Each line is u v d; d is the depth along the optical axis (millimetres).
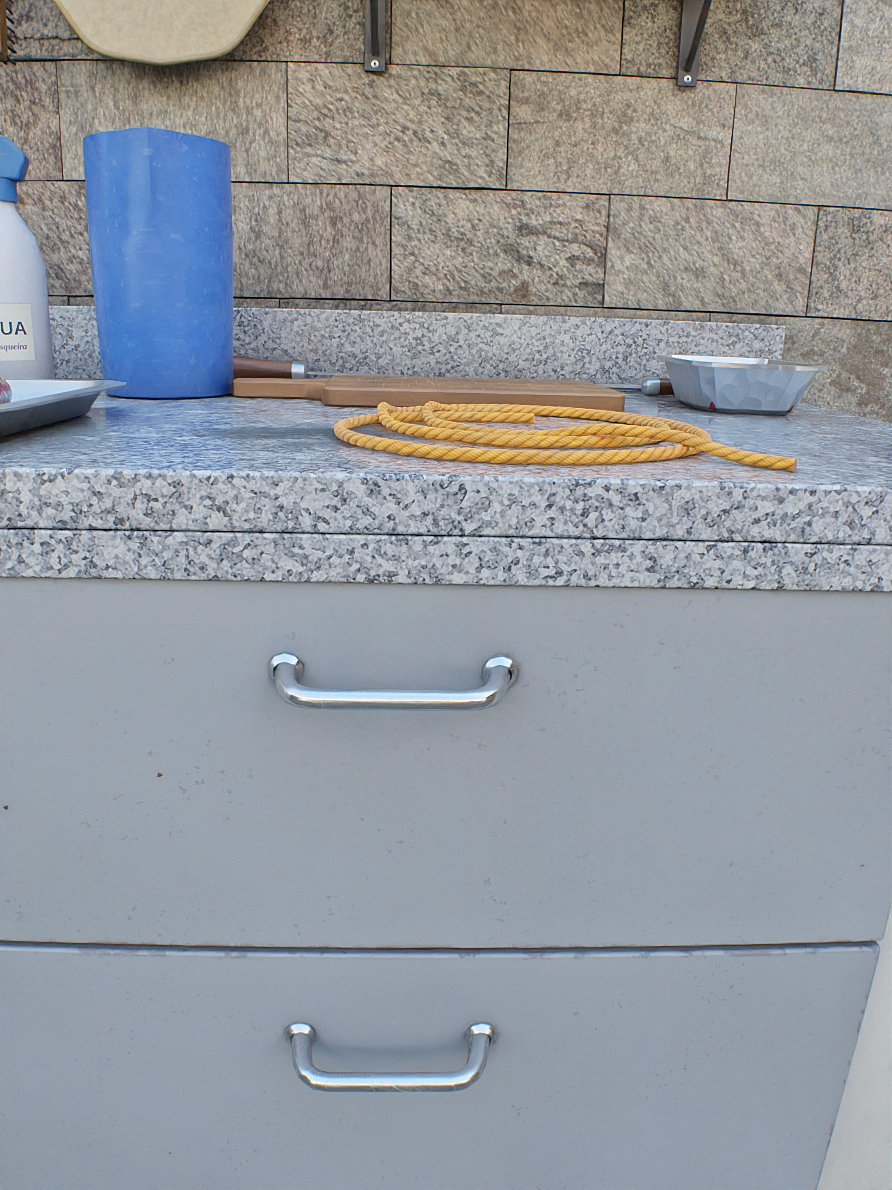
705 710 455
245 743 452
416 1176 552
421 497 413
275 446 486
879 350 992
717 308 970
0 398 552
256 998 503
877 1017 553
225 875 476
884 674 452
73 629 430
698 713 455
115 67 875
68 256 930
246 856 473
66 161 900
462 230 939
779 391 742
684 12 869
